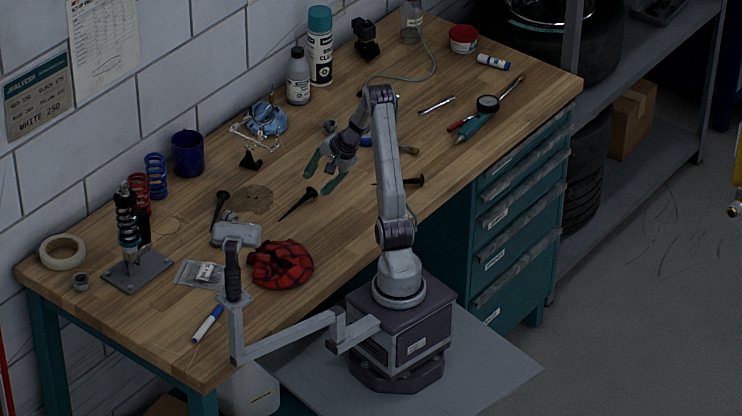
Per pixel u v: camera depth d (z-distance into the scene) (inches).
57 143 154.64
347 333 146.13
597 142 202.06
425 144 171.24
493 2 195.51
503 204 177.08
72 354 169.55
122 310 151.03
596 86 196.59
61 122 153.90
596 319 203.40
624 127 218.26
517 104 177.00
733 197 222.54
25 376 164.70
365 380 152.62
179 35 162.80
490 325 189.16
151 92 162.89
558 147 184.92
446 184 166.07
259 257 154.88
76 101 154.47
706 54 228.43
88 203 161.91
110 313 150.69
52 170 155.60
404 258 147.52
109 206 162.79
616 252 213.36
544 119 176.98
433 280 151.68
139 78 160.52
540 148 179.42
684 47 230.29
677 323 202.92
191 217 161.59
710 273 210.29
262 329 149.29
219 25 167.32
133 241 151.44
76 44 151.13
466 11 206.28
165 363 146.23
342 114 175.22
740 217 219.20
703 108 224.10
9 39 143.91
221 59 169.89
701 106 224.15
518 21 192.33
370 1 187.88
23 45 145.64
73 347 169.22
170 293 152.92
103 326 150.03
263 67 176.39
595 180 207.26
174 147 164.52
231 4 167.50
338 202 163.65
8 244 154.72
